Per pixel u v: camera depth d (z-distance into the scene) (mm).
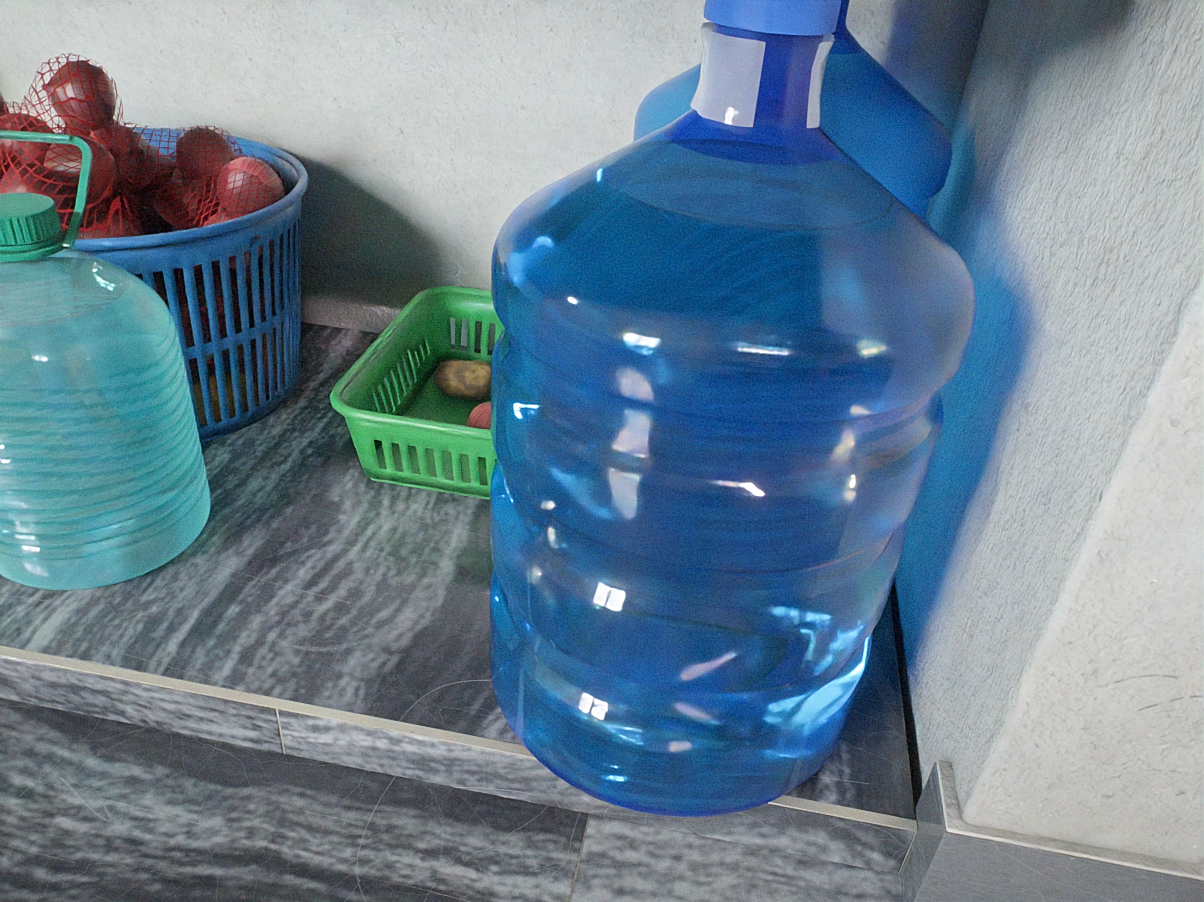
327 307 1147
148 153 854
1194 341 385
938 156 934
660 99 949
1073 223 533
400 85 986
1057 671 488
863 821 619
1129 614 461
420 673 696
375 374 927
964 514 659
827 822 624
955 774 589
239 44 991
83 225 783
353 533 826
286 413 983
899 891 632
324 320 1157
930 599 715
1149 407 406
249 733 678
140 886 594
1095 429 456
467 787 669
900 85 905
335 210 1075
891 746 672
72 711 701
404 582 778
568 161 999
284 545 805
